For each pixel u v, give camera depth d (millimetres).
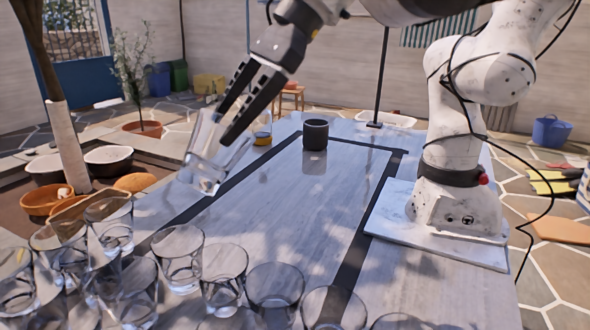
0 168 1759
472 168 654
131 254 619
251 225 716
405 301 536
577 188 2452
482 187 673
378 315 510
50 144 2029
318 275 586
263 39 432
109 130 2348
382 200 805
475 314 514
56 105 1505
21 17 1294
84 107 4211
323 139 1085
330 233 698
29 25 1324
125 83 2632
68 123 1568
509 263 624
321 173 955
